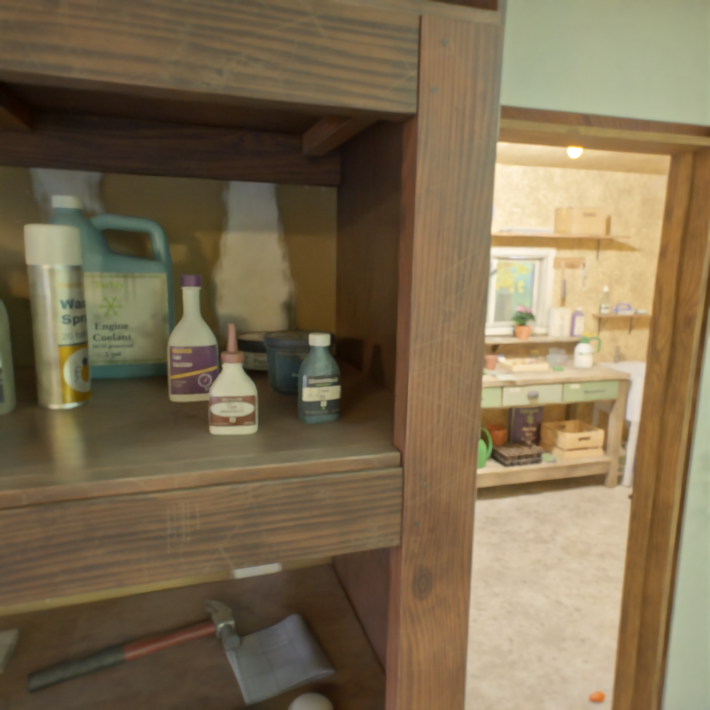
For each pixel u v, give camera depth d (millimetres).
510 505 3997
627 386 4294
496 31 558
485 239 593
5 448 608
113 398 815
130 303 924
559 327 4479
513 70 1240
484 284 602
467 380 616
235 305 1139
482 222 589
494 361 4155
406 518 623
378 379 953
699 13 1357
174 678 950
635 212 4634
